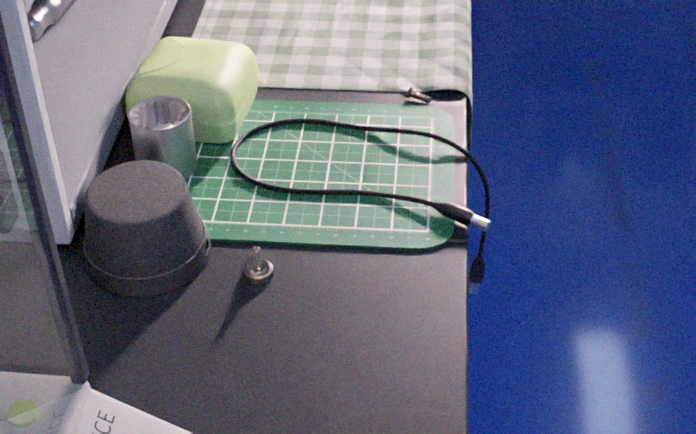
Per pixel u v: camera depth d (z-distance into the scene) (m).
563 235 2.032
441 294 0.684
